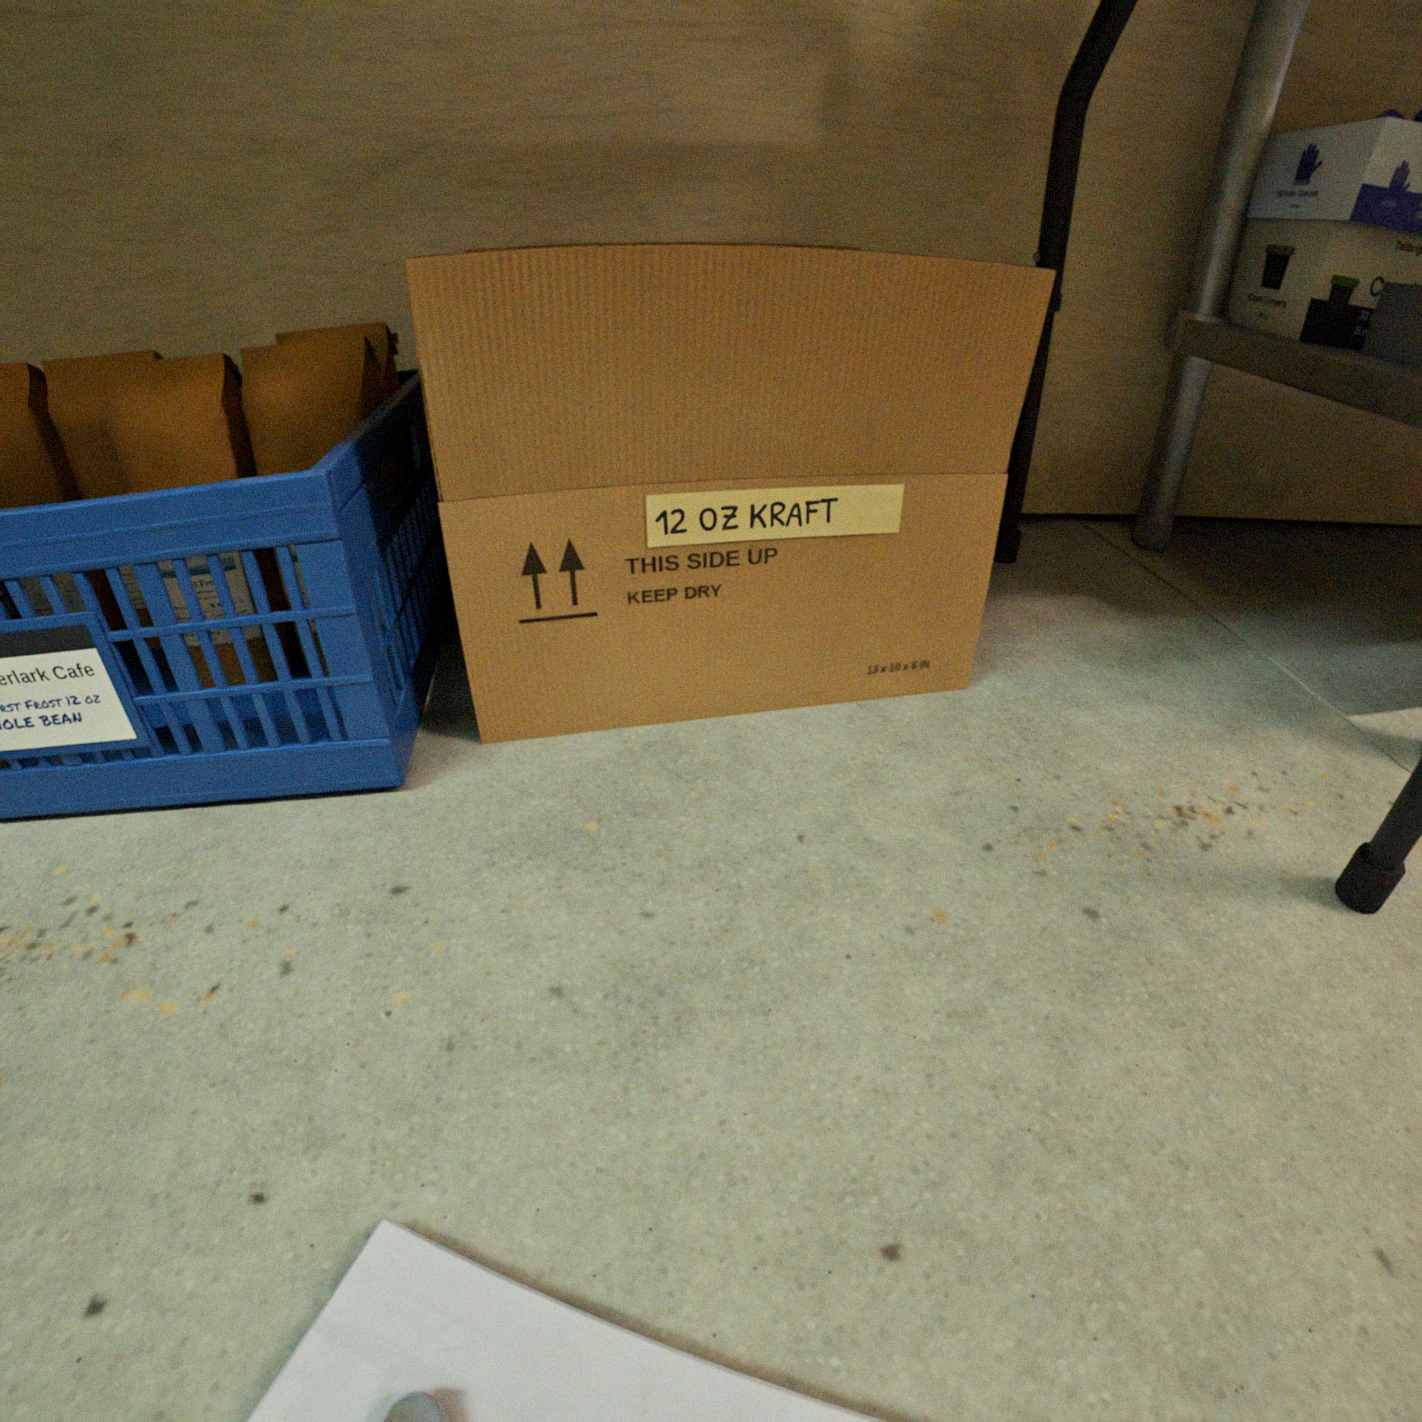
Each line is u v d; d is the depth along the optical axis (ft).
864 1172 0.863
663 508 1.364
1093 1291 0.731
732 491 1.377
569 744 1.561
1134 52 1.877
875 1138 0.901
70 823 1.286
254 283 1.806
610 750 1.549
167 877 1.194
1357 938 1.146
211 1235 0.736
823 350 1.228
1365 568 2.683
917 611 1.623
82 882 1.165
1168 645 2.009
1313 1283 0.718
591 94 1.734
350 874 1.236
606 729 1.605
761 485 1.385
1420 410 1.483
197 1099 0.872
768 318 1.170
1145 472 2.734
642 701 1.587
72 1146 0.799
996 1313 0.718
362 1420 0.585
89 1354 0.635
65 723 1.172
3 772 1.205
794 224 2.036
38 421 1.508
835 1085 0.964
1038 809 1.431
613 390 1.199
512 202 1.854
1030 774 1.519
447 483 1.238
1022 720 1.678
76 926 1.085
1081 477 2.697
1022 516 2.797
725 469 1.349
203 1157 0.809
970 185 2.044
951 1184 0.848
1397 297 1.751
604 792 1.441
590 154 1.823
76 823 1.287
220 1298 0.685
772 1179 0.856
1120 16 1.461
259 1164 0.813
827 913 1.213
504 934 1.153
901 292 1.180
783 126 1.869
